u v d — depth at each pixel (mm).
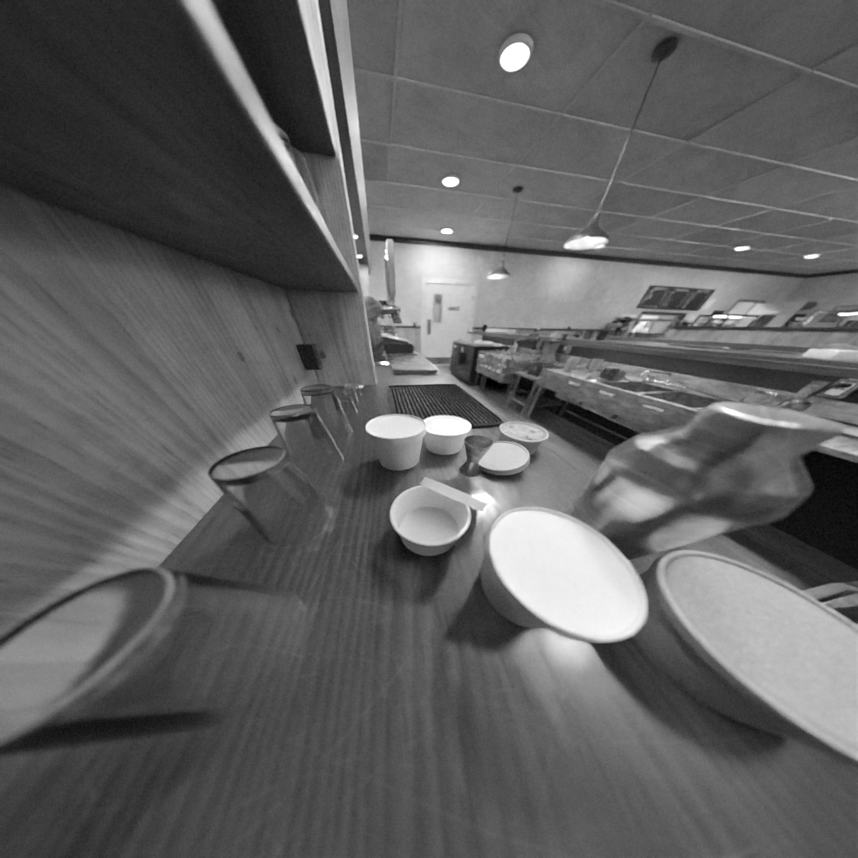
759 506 115
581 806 115
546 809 114
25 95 90
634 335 5648
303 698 146
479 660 164
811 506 1044
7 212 155
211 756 126
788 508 115
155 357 244
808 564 975
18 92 89
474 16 1043
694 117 1517
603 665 163
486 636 177
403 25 1079
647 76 1276
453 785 119
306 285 547
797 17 1024
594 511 188
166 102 91
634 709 144
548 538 168
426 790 118
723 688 127
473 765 125
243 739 131
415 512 285
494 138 1721
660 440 146
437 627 181
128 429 210
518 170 2069
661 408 1157
